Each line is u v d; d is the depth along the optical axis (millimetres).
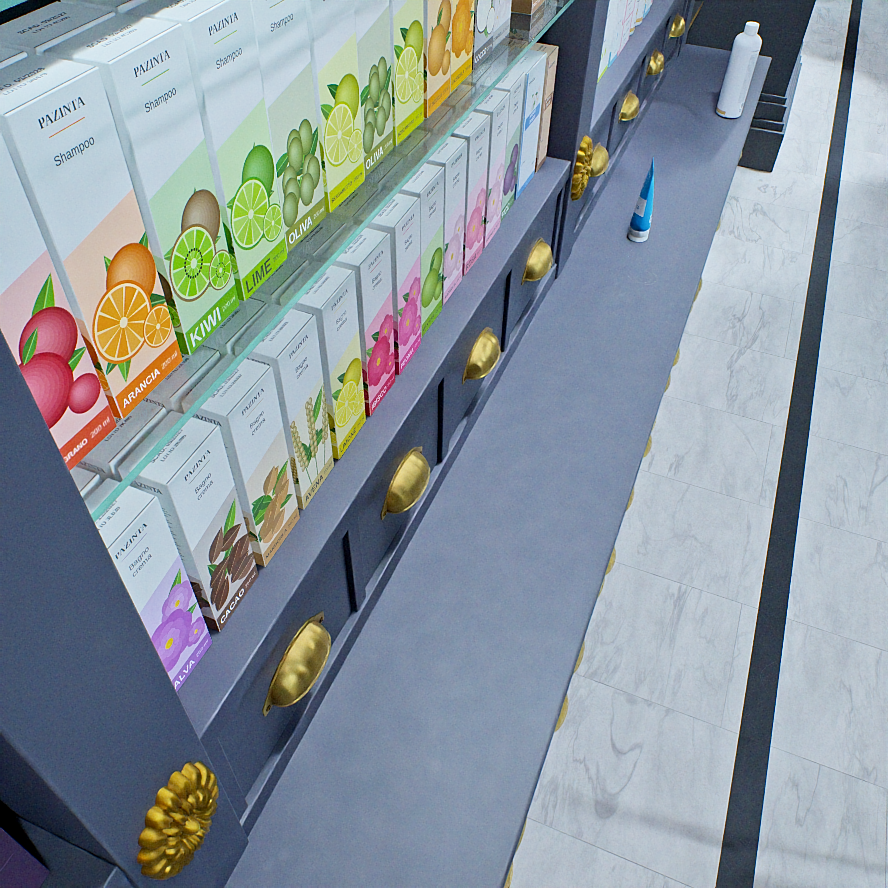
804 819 1542
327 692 885
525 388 1244
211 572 632
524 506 1077
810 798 1570
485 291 1031
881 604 1888
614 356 1303
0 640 372
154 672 512
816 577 1938
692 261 1504
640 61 1650
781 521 2059
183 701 633
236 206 537
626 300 1412
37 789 463
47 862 550
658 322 1369
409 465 932
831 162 3466
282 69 547
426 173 852
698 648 1797
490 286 1040
